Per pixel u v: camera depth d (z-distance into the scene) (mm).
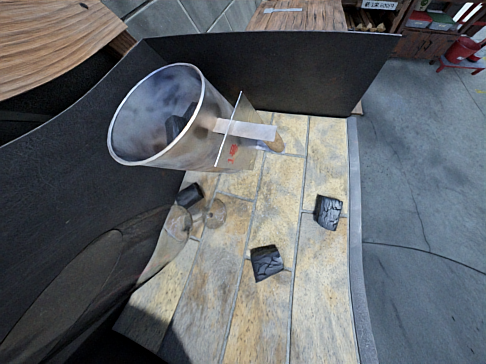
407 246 685
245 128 194
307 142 383
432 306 584
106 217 191
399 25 1202
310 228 267
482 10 905
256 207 301
